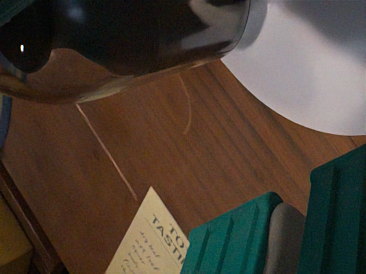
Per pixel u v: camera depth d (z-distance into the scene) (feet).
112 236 1.399
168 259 1.237
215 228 0.338
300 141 0.829
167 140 1.076
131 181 1.233
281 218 0.316
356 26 0.410
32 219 5.154
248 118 0.891
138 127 1.133
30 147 1.557
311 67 0.443
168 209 1.166
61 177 1.486
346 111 0.481
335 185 0.290
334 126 0.513
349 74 0.441
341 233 0.262
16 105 1.518
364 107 0.469
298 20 0.412
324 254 0.262
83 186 1.412
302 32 0.418
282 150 0.863
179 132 1.039
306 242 0.278
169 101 1.026
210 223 0.342
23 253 5.193
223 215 0.338
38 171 1.580
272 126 0.859
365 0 0.398
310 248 0.269
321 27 0.413
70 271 1.684
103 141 1.256
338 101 0.471
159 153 1.113
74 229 1.550
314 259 0.262
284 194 0.896
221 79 0.903
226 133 0.944
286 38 0.424
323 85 0.458
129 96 1.114
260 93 0.536
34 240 5.181
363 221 0.260
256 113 0.874
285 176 0.879
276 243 0.306
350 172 0.285
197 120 0.987
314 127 0.538
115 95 1.150
